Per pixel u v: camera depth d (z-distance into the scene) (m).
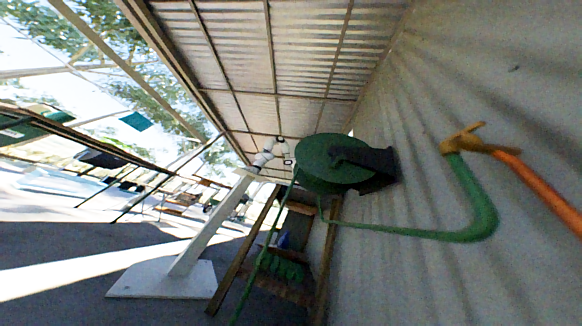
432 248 0.291
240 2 1.193
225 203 1.035
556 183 0.176
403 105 0.644
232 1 1.197
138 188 4.071
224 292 0.627
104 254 0.763
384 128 0.749
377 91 1.169
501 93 0.266
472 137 0.236
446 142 0.227
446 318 0.226
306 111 2.210
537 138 0.210
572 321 0.138
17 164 2.663
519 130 0.233
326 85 1.752
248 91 2.022
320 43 1.357
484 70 0.325
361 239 0.581
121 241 0.959
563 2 0.229
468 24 0.441
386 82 1.061
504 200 0.219
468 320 0.209
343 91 1.786
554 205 0.156
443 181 0.327
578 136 0.168
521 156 0.214
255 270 0.376
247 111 2.456
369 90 1.526
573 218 0.143
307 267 1.049
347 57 1.430
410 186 0.409
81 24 1.088
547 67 0.225
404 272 0.323
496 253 0.200
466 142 0.224
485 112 0.294
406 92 0.663
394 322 0.306
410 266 0.322
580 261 0.144
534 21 0.270
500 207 0.218
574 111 0.182
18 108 0.676
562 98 0.198
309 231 1.714
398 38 1.148
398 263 0.365
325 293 0.627
